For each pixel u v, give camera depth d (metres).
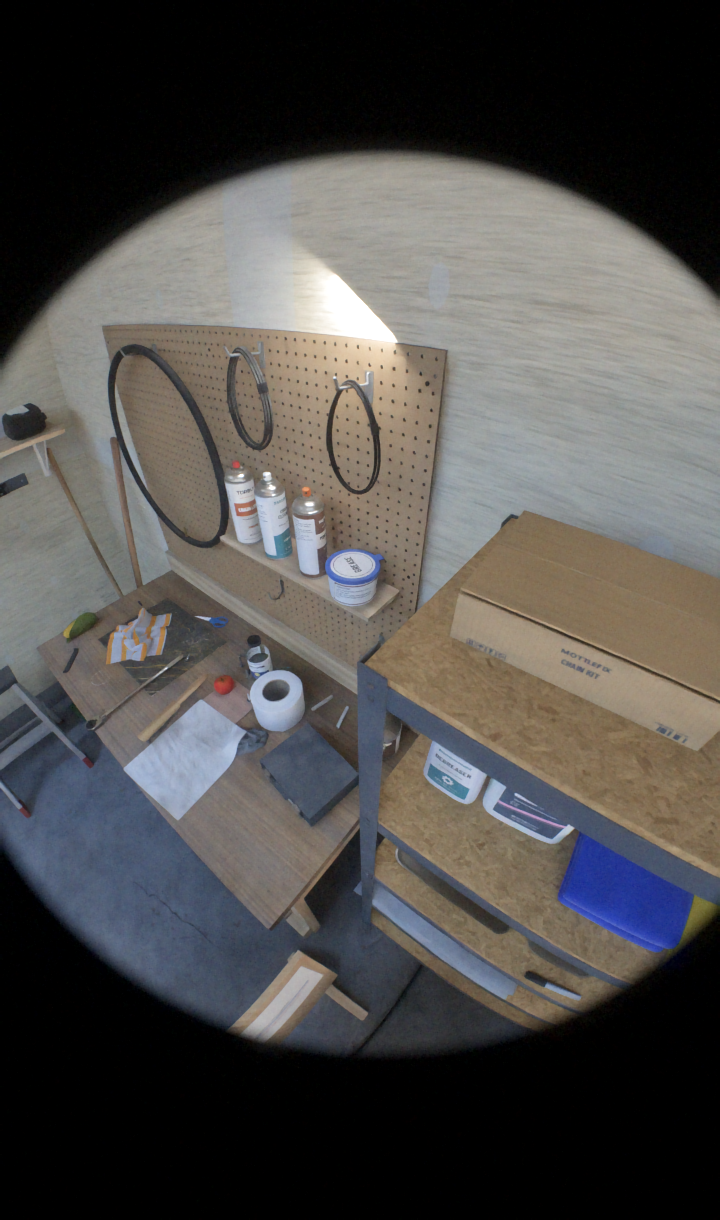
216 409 0.943
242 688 1.294
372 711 0.429
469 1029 1.193
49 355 1.455
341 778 1.026
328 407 0.735
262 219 0.611
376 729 0.446
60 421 1.632
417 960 1.334
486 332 0.526
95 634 1.445
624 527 0.556
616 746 0.334
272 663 1.383
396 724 1.151
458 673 0.392
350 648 1.155
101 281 0.987
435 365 0.572
